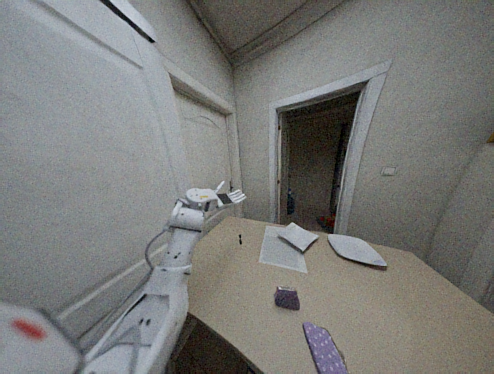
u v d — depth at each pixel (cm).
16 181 46.3
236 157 171.1
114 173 60.6
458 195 106.1
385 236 130.7
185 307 32.8
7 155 45.4
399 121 107.7
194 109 116.5
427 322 56.3
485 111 97.0
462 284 104.9
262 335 49.6
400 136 109.3
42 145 48.6
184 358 101.7
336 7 109.2
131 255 68.5
